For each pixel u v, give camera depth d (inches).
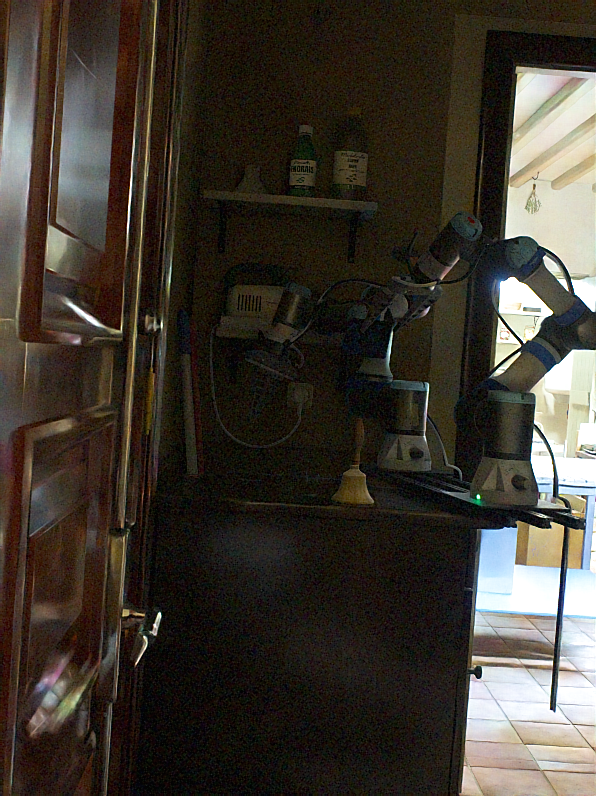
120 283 38.33
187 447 94.15
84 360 32.98
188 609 78.28
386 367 101.39
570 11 110.80
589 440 284.67
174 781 78.72
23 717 30.42
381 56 110.36
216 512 78.09
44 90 24.46
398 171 110.85
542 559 232.36
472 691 157.18
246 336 104.54
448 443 111.98
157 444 76.96
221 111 110.05
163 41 69.98
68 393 30.71
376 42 110.29
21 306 24.17
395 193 110.92
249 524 78.20
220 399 111.14
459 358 111.69
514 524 71.80
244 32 109.83
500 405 77.27
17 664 25.12
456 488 86.63
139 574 76.06
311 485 88.47
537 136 289.52
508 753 132.46
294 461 111.62
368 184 110.80
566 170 333.58
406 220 111.06
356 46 110.24
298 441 111.56
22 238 23.81
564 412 421.62
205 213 110.38
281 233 110.70
